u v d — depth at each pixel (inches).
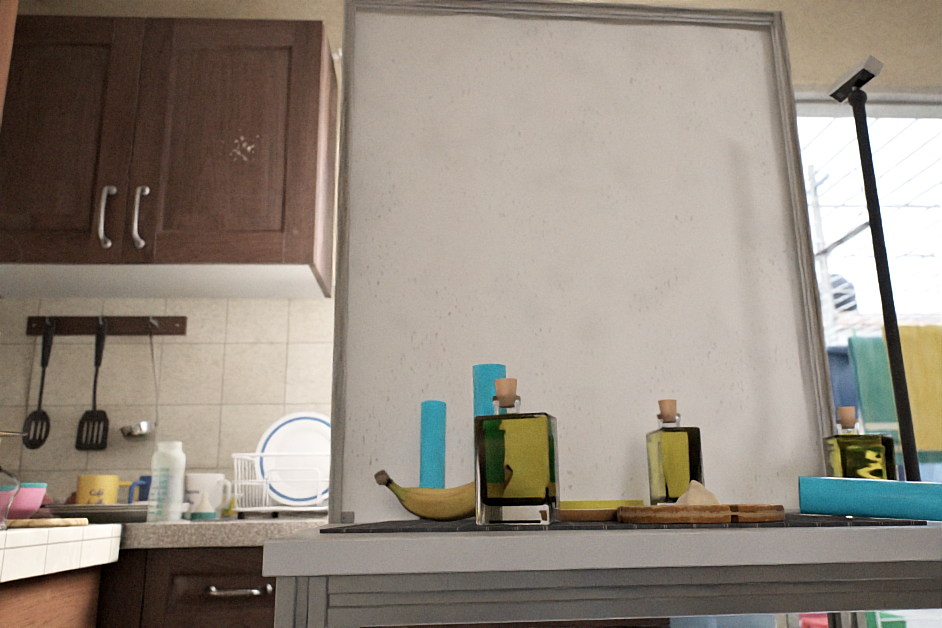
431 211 55.06
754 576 27.11
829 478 33.70
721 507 30.46
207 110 72.70
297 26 75.31
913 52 92.84
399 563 25.75
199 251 69.31
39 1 88.00
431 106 56.98
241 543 52.75
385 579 25.96
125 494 75.63
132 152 71.48
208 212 70.28
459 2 57.32
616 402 52.49
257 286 76.65
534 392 52.46
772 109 59.63
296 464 61.30
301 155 72.08
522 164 56.37
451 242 54.35
